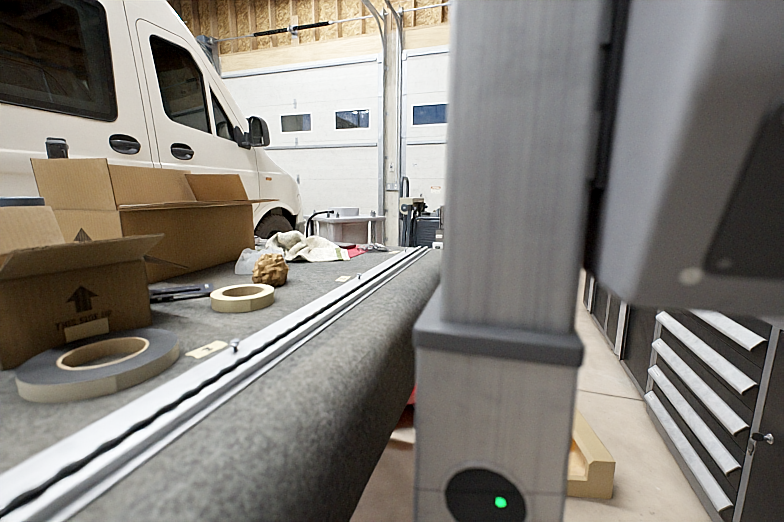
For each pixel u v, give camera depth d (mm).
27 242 603
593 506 1163
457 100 233
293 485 313
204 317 606
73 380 367
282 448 321
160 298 688
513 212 235
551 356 229
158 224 832
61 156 939
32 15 2979
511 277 243
